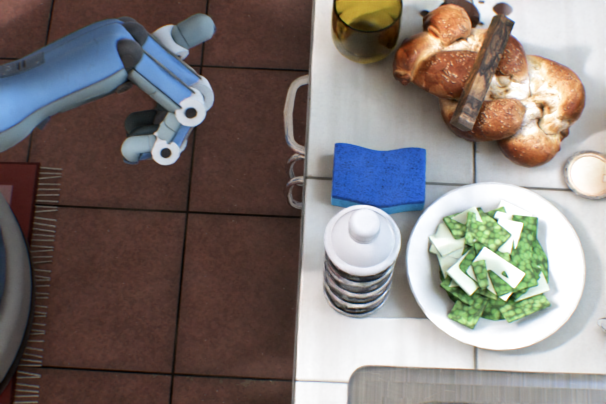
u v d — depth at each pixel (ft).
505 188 4.446
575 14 4.831
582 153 4.558
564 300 4.287
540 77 4.529
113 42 3.446
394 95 4.668
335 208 4.475
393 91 4.675
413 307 4.326
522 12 4.830
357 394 4.182
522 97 4.483
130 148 3.584
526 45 4.768
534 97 4.476
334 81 4.688
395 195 4.402
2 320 6.584
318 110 4.636
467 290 4.236
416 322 4.304
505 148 4.491
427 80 4.499
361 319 4.305
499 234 4.321
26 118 3.424
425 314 4.316
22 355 6.846
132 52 3.438
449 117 4.524
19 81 3.441
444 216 4.417
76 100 3.464
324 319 4.303
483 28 4.796
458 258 4.315
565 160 4.569
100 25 3.605
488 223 4.349
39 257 7.178
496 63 4.404
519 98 4.480
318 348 4.260
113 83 3.456
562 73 4.510
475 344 4.197
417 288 4.288
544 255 4.374
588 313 4.326
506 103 4.406
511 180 4.532
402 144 4.584
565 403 4.184
